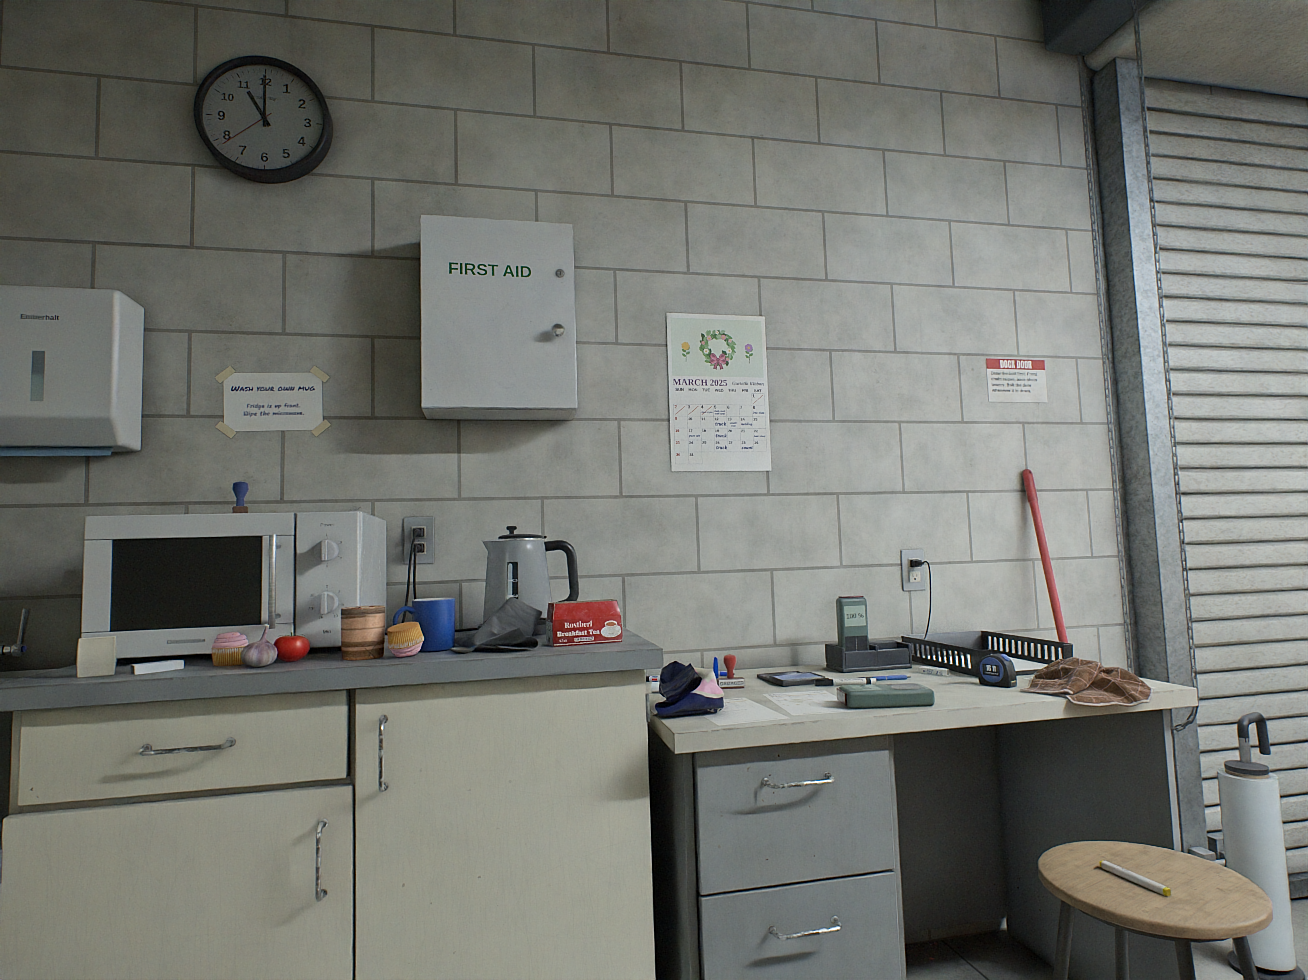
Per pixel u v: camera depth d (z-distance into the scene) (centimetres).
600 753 131.2
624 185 200.3
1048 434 222.1
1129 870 127.2
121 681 114.3
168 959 114.6
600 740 131.4
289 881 119.1
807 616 200.8
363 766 122.8
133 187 174.3
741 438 200.9
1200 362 227.5
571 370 177.6
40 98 171.7
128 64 176.4
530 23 198.6
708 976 127.9
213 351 174.9
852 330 211.1
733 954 129.2
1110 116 228.8
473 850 125.3
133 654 131.4
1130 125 225.6
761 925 130.7
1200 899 116.0
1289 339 235.8
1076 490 222.5
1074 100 234.8
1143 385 218.5
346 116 186.2
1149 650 217.7
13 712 114.7
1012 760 199.8
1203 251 232.7
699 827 129.9
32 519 164.1
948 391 216.1
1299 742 225.0
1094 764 172.2
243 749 119.3
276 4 184.9
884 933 135.3
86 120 173.4
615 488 192.6
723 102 208.7
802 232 210.4
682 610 193.6
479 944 124.3
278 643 127.7
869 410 210.1
